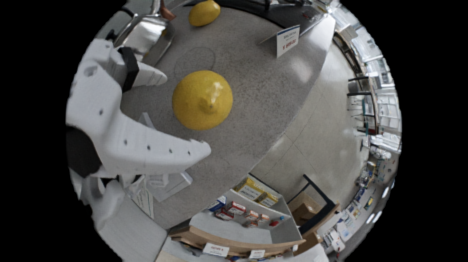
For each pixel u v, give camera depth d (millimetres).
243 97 142
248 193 894
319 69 123
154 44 80
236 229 540
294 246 219
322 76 850
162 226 230
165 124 151
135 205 217
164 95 143
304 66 127
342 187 1155
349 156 1013
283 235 471
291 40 98
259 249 194
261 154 153
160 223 223
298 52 121
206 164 158
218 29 119
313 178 1077
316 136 986
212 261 161
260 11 93
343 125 934
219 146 153
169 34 94
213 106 74
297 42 111
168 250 110
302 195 881
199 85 73
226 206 594
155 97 144
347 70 696
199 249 178
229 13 105
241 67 134
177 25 110
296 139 1000
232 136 150
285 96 139
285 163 1044
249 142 151
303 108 946
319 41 102
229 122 147
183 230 185
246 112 145
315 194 1135
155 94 143
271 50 126
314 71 126
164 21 56
